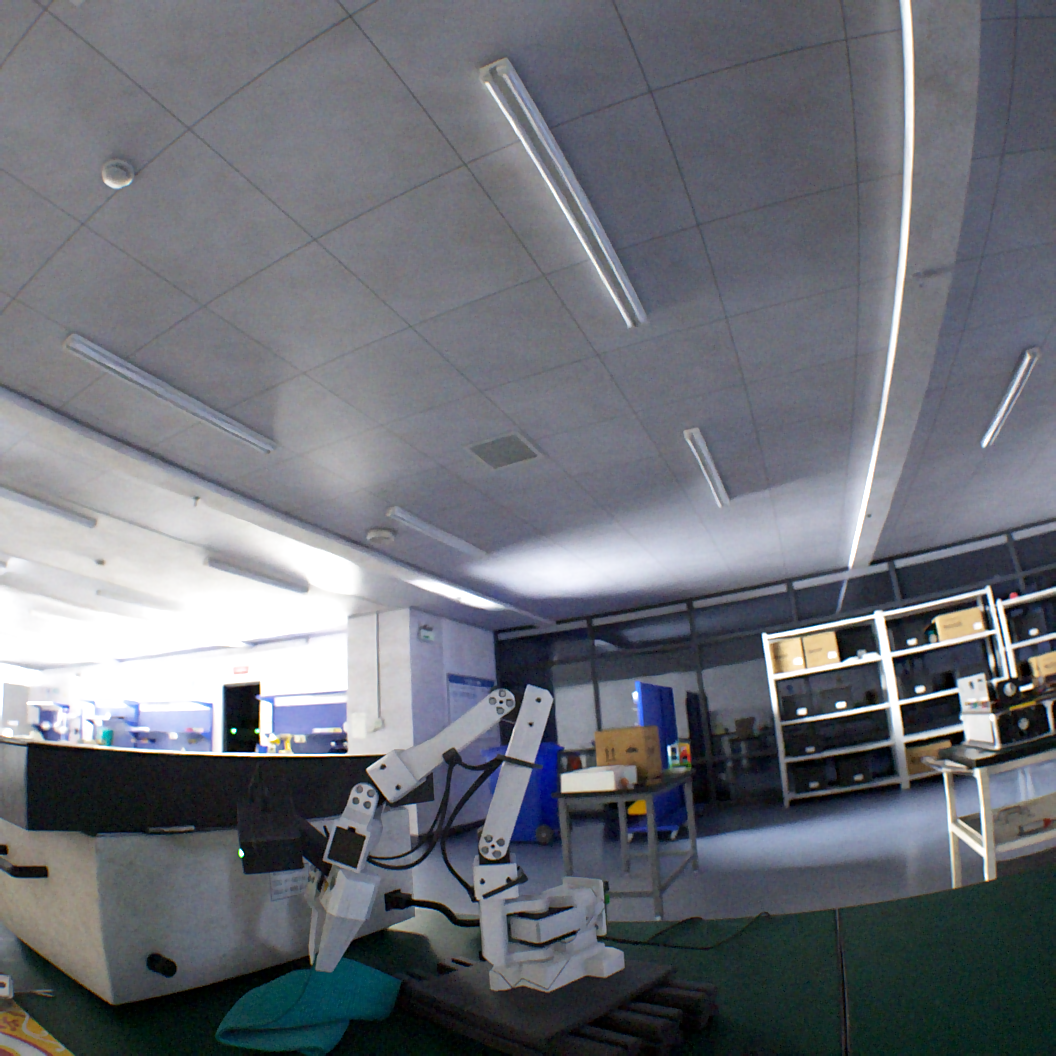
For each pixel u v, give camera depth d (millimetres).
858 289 2339
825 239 2068
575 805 9075
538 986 406
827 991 374
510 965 431
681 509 4710
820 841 4046
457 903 3524
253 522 4174
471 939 643
